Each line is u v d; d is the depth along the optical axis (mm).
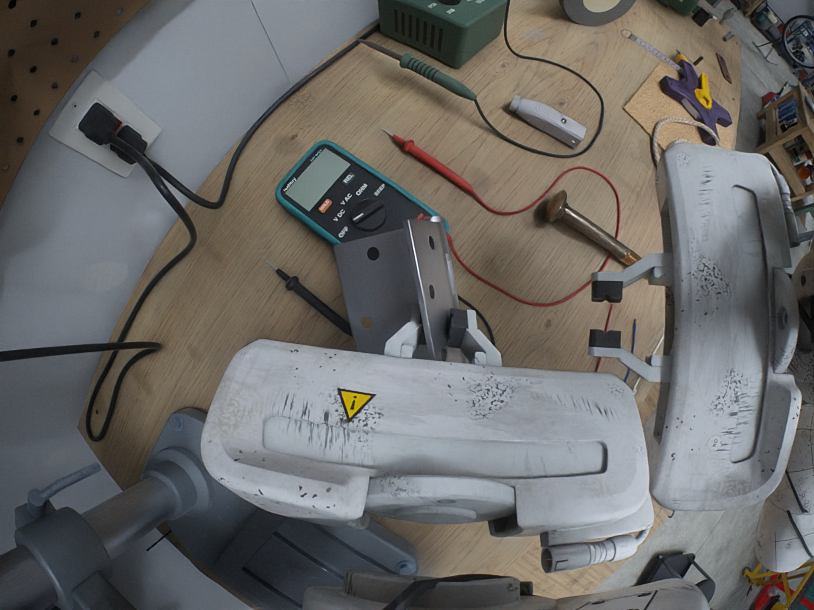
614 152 336
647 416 491
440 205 328
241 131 350
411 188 330
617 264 325
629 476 98
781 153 1086
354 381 128
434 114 337
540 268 324
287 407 116
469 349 170
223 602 625
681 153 119
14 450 188
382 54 345
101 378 304
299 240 325
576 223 304
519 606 62
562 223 328
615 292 145
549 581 464
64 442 299
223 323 318
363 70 343
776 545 143
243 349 134
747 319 97
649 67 353
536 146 335
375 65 344
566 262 324
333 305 320
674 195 123
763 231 92
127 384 311
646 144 339
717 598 1048
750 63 1429
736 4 1527
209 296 320
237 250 324
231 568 259
